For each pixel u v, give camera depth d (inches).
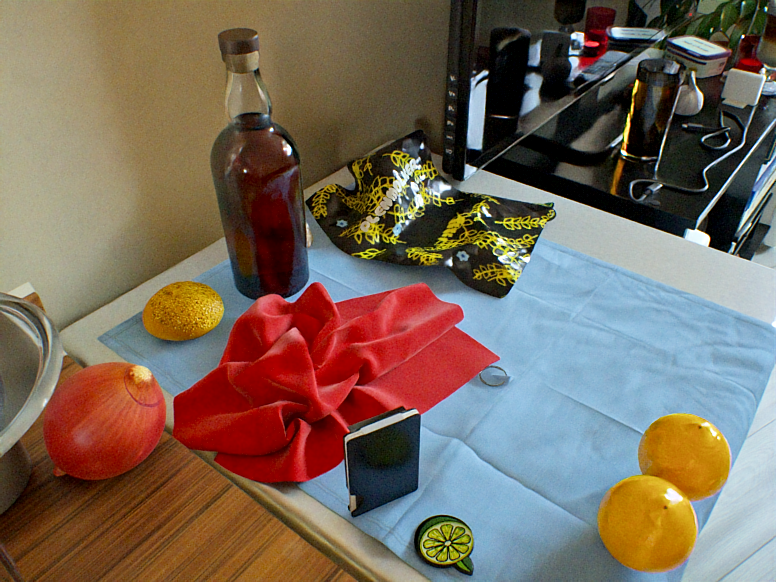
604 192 37.62
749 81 45.94
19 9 22.66
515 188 34.00
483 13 29.62
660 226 36.69
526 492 19.85
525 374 23.42
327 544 18.88
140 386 15.94
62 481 17.05
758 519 56.02
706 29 58.29
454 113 32.23
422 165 32.57
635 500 16.57
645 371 23.74
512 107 35.51
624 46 45.58
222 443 20.73
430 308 25.99
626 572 17.84
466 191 33.79
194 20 28.22
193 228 32.64
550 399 22.73
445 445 20.88
